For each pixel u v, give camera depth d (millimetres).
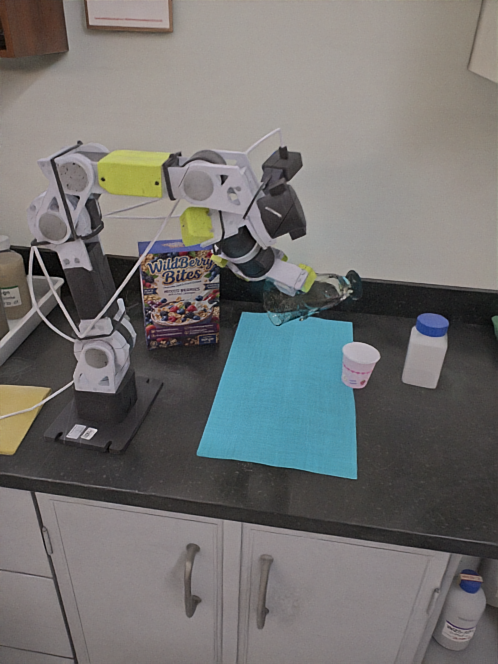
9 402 871
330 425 858
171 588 853
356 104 987
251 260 706
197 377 960
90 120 1076
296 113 1010
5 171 1160
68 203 656
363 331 1117
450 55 925
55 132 1099
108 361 771
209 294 1000
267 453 797
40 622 969
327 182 1067
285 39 950
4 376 945
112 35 989
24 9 857
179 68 1001
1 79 1061
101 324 743
